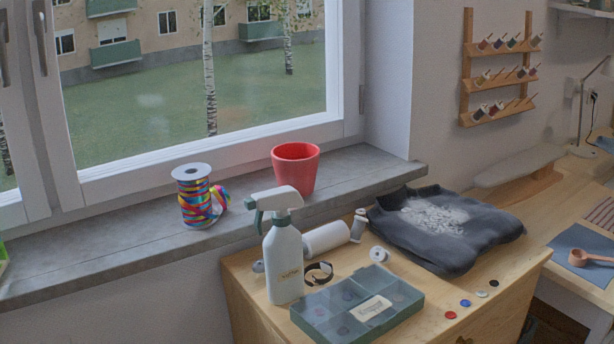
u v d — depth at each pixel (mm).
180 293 912
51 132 792
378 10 1108
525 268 843
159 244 825
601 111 1929
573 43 1534
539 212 1208
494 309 845
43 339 751
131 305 852
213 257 930
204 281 937
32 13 687
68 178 843
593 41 1654
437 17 1059
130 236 849
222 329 1010
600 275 907
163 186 1005
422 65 1083
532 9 1293
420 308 753
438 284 821
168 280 885
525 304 957
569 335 1645
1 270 700
